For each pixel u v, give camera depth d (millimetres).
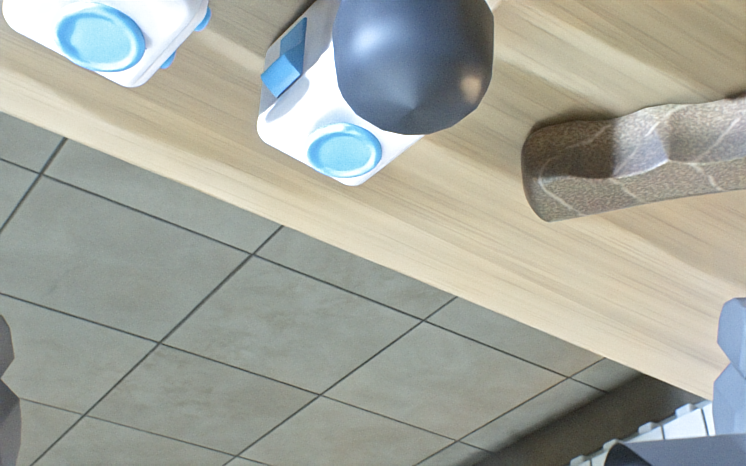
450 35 177
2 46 270
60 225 1560
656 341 382
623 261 342
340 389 1962
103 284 1686
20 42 269
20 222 1556
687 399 1785
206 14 227
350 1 185
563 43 266
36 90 283
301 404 2011
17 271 1659
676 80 276
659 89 278
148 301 1725
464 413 2031
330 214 324
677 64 271
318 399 1995
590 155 281
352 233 332
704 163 272
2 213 1538
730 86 277
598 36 264
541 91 279
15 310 1750
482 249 338
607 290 356
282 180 311
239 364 1889
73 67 276
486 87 186
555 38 264
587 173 278
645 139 279
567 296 359
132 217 1542
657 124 279
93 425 2088
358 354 1855
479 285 355
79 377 1932
